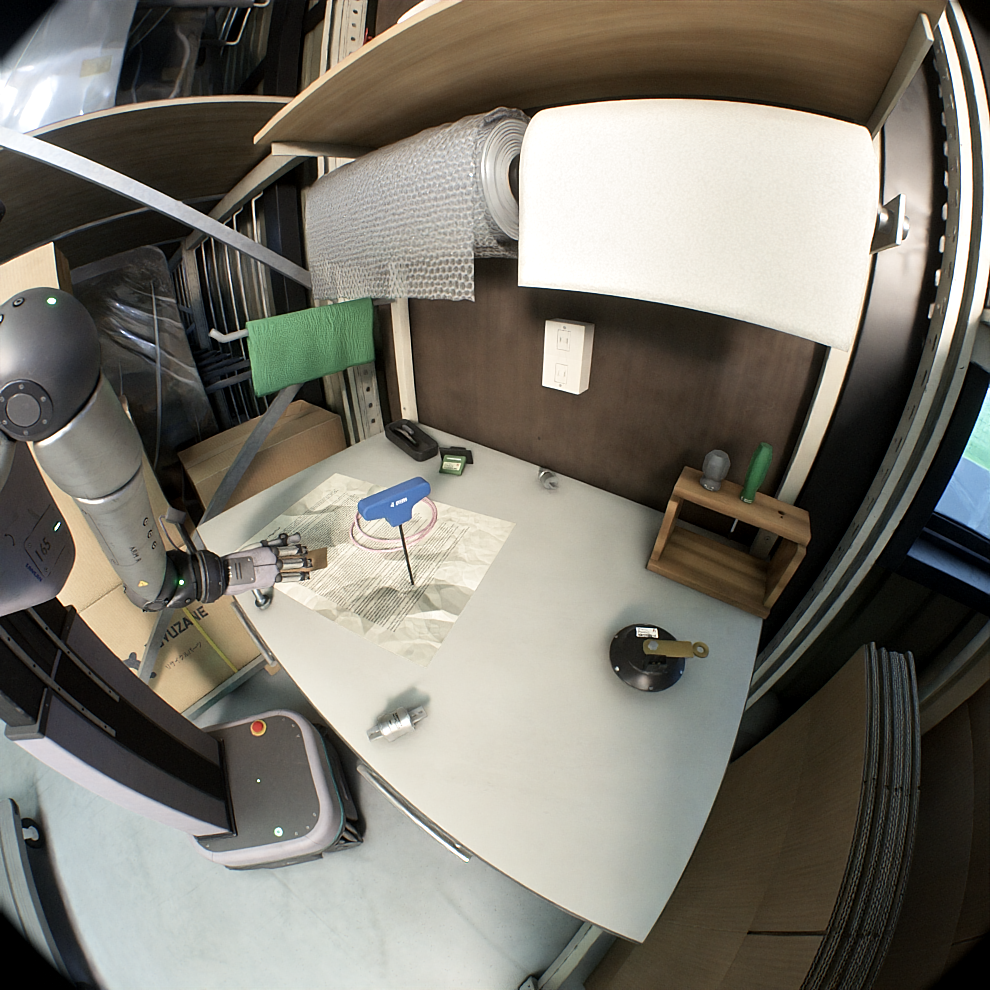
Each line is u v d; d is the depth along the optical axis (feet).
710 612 1.534
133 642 2.134
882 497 1.194
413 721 1.093
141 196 1.168
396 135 1.649
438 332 2.654
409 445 2.745
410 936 1.550
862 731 0.935
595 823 0.842
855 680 1.207
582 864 0.732
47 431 0.344
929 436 1.012
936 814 0.628
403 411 3.099
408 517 1.450
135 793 0.957
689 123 0.655
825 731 1.237
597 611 1.573
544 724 1.146
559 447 2.489
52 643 0.881
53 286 1.020
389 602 1.592
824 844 0.687
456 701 1.217
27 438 0.311
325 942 1.339
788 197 0.607
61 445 0.387
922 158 0.526
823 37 0.274
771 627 2.082
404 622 1.505
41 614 0.865
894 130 0.544
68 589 1.586
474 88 1.111
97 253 3.338
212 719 2.966
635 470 2.216
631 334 1.849
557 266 1.102
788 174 0.573
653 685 1.166
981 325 0.621
